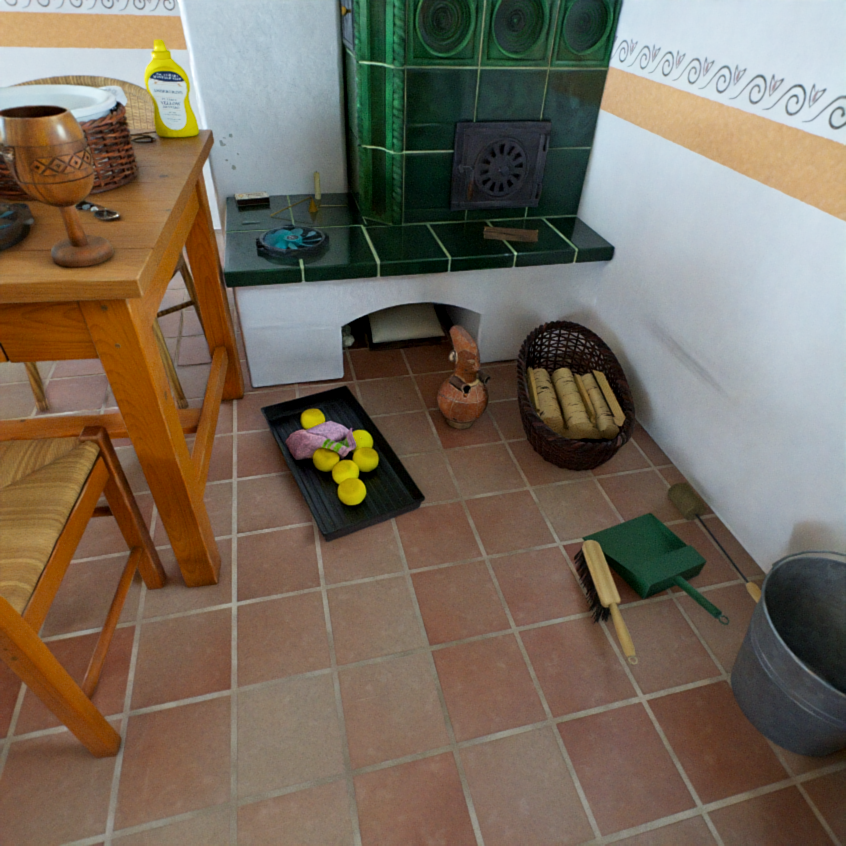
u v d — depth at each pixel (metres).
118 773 0.998
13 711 1.069
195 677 1.133
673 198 1.539
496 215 1.953
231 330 1.696
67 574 1.302
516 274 1.843
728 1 1.284
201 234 1.477
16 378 1.862
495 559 1.384
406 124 1.701
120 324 0.861
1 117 0.681
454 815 0.970
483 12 1.573
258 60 1.802
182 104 1.310
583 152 1.888
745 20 1.247
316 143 1.995
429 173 1.808
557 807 0.985
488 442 1.716
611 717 1.107
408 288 1.779
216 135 1.904
